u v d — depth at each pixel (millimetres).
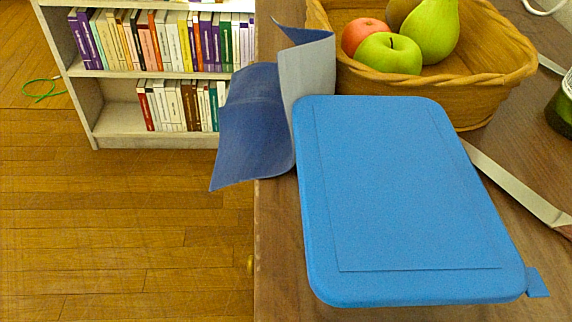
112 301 1119
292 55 303
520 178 363
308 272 214
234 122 397
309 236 225
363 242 223
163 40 1212
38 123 1604
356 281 207
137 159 1501
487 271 216
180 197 1389
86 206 1338
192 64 1285
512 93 458
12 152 1486
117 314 1095
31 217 1294
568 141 404
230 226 1319
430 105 318
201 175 1465
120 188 1400
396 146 281
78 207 1333
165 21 1187
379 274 211
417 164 269
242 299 1147
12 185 1379
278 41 506
